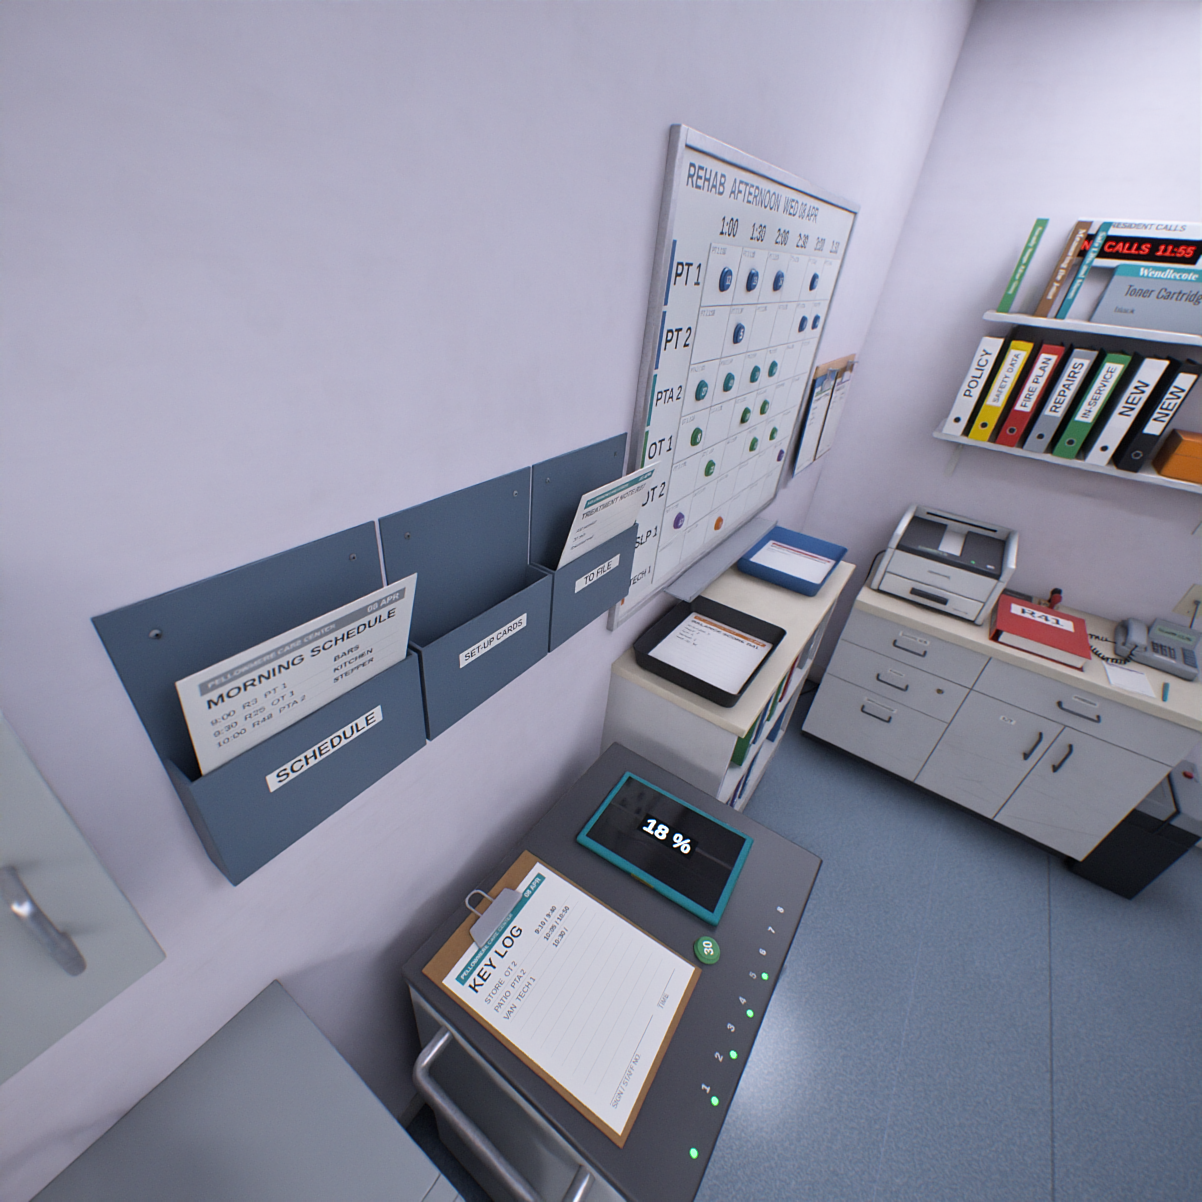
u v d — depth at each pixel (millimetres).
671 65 683
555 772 1244
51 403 345
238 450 445
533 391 703
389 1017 1037
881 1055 1517
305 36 379
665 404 983
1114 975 1745
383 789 763
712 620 1436
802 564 1750
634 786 1044
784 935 849
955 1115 1421
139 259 353
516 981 763
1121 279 1578
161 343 378
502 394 661
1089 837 1916
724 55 760
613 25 588
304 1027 685
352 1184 577
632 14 603
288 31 370
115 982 441
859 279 1741
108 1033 552
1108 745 1769
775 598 1573
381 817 783
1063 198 1692
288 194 406
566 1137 641
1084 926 1872
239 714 466
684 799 1046
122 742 457
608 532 904
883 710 2158
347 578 574
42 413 344
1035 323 1646
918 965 1723
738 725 1133
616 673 1272
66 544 378
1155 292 1552
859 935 1786
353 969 874
